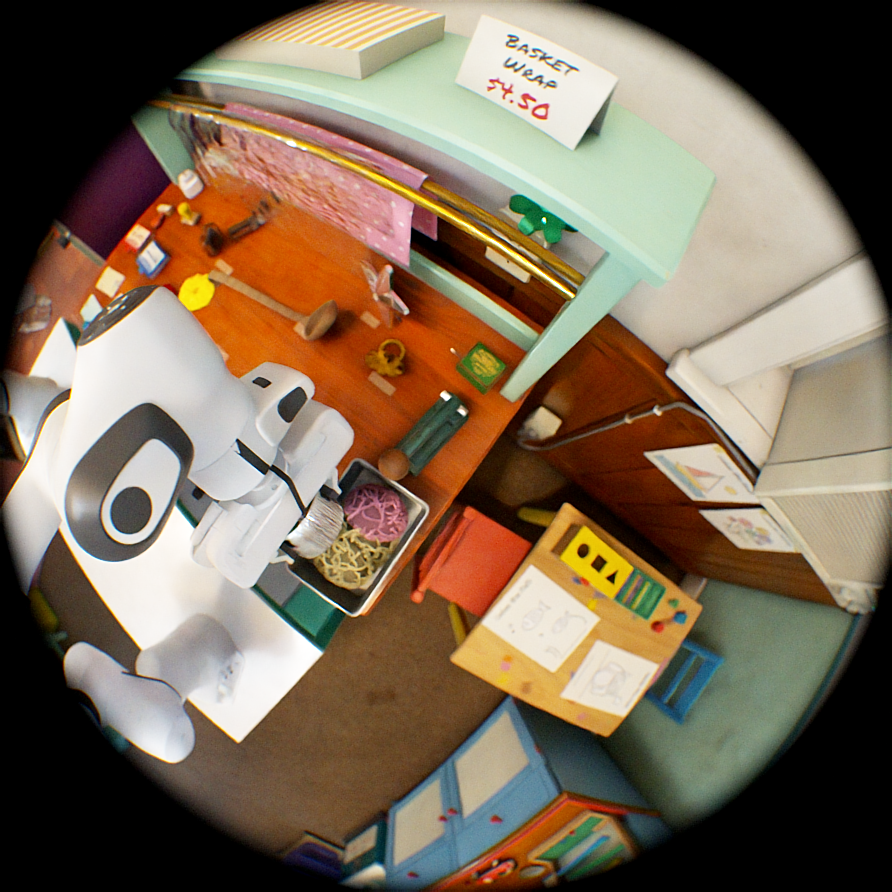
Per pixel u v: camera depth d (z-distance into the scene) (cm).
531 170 19.6
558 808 67.9
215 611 69.6
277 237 70.0
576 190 19.6
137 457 18.6
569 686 100.5
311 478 39.4
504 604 102.2
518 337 67.4
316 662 144.5
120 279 66.4
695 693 100.0
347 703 143.1
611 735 126.0
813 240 23.5
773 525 68.8
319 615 133.2
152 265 65.8
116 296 66.1
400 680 146.2
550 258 41.1
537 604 102.8
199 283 67.4
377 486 61.5
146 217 68.8
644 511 131.2
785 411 53.1
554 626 102.4
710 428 61.3
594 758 106.0
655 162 20.7
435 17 18.1
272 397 30.8
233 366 66.6
